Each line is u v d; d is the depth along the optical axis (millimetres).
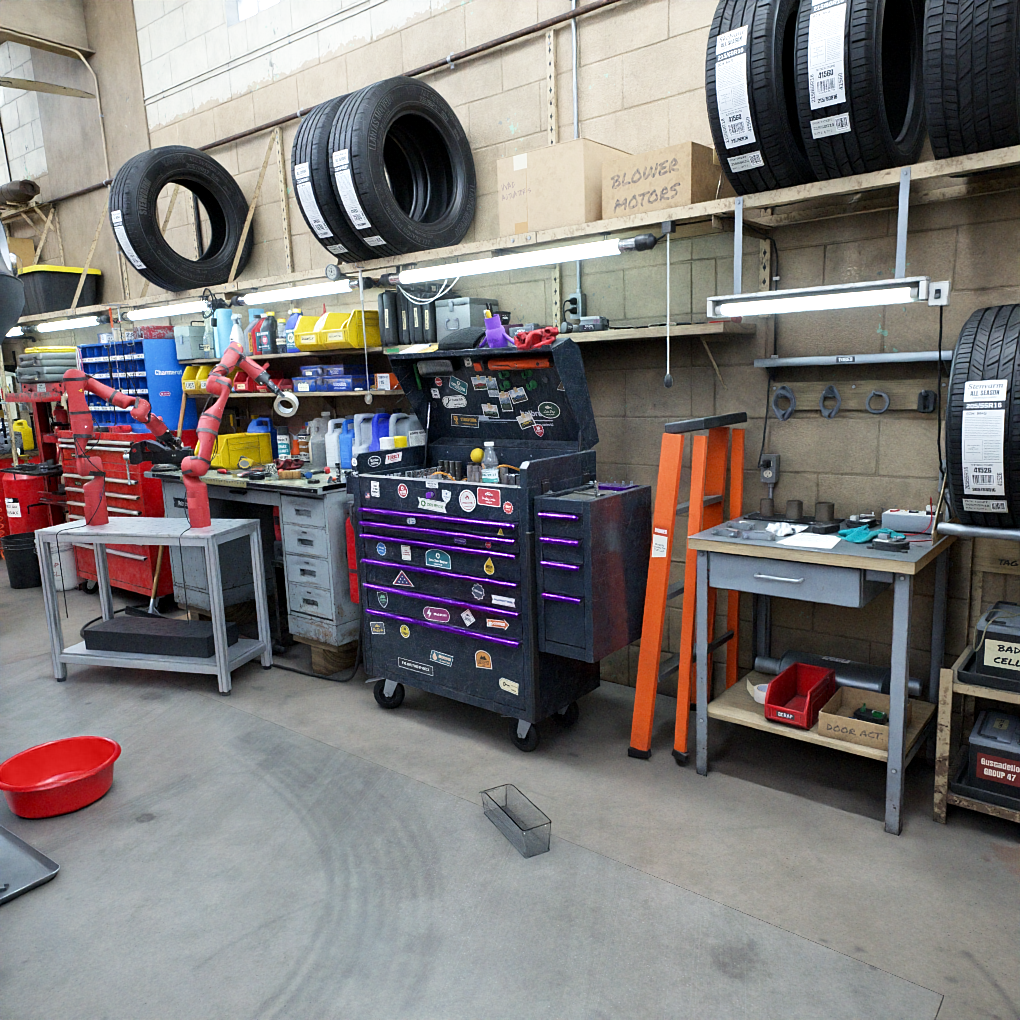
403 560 3272
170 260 4486
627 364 3450
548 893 2274
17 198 6184
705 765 2875
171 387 5098
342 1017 1871
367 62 4108
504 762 3038
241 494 4139
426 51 3862
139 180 4316
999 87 2026
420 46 3880
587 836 2541
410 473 3326
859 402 2872
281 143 4596
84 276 5660
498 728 3328
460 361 3427
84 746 3076
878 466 2890
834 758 2982
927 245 2687
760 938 2072
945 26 2025
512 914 2193
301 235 4636
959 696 2843
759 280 3024
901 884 2266
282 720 3490
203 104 5006
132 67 5392
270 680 3960
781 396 2964
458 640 3146
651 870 2360
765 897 2227
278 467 4374
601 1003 1881
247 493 4143
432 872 2389
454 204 3694
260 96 4662
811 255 2917
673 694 3566
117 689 3928
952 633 2824
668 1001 1880
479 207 3810
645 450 3461
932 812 2614
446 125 3591
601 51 3302
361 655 4141
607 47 3283
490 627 3029
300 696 3745
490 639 3005
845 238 2838
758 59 2293
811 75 2220
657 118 3198
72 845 2615
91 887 2393
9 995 1991
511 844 2513
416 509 3176
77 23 5626
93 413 5586
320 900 2285
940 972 1946
